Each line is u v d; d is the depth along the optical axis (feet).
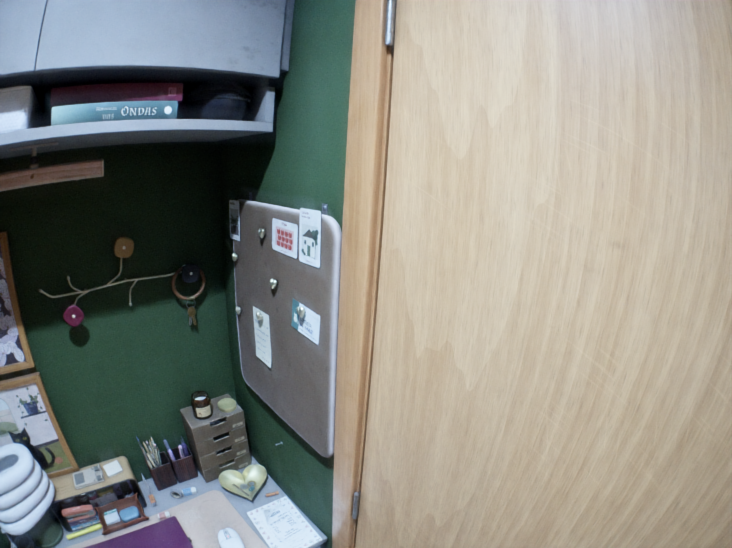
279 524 2.830
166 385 3.050
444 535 1.691
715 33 0.496
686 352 0.788
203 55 1.573
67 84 1.535
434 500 1.708
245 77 2.092
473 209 1.297
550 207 1.075
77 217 2.171
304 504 2.948
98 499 2.496
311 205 2.022
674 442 0.818
